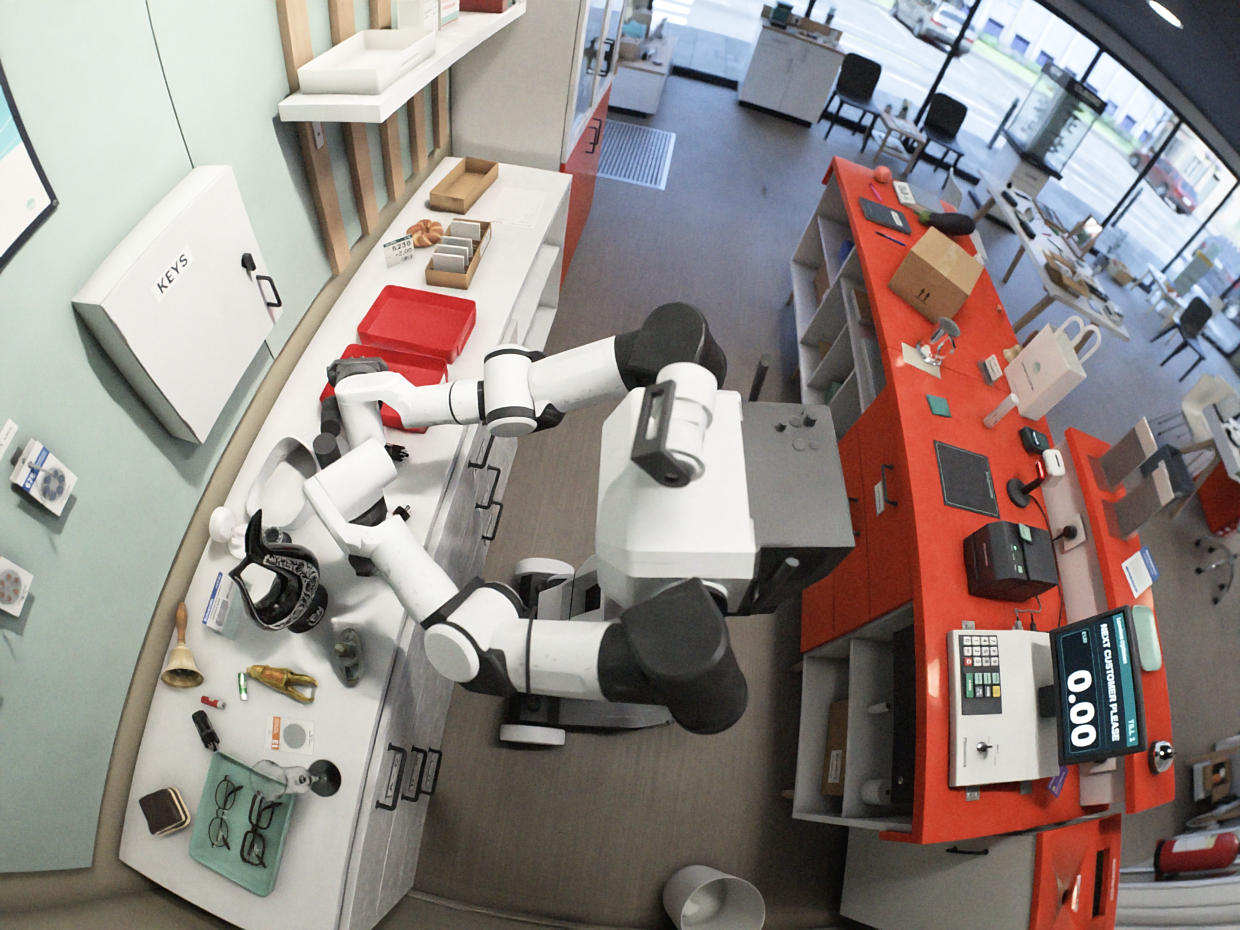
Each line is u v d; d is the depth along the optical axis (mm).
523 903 1316
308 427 1016
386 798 818
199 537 828
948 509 1207
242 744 696
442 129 1397
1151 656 876
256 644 787
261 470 905
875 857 1306
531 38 1265
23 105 233
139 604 639
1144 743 617
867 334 1819
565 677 558
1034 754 843
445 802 1438
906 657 1086
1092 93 2865
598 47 1602
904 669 1079
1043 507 1285
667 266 2831
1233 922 550
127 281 453
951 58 3710
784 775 1654
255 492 911
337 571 888
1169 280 4202
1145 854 1527
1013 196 3001
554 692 574
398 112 1138
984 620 1069
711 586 583
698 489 610
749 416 662
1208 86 1700
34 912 267
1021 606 1105
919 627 1054
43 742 392
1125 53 2821
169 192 531
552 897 1342
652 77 3462
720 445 639
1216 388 2656
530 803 1488
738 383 2488
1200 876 865
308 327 1103
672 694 511
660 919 1350
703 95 4328
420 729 1046
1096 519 1064
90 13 253
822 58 3712
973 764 856
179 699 698
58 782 405
